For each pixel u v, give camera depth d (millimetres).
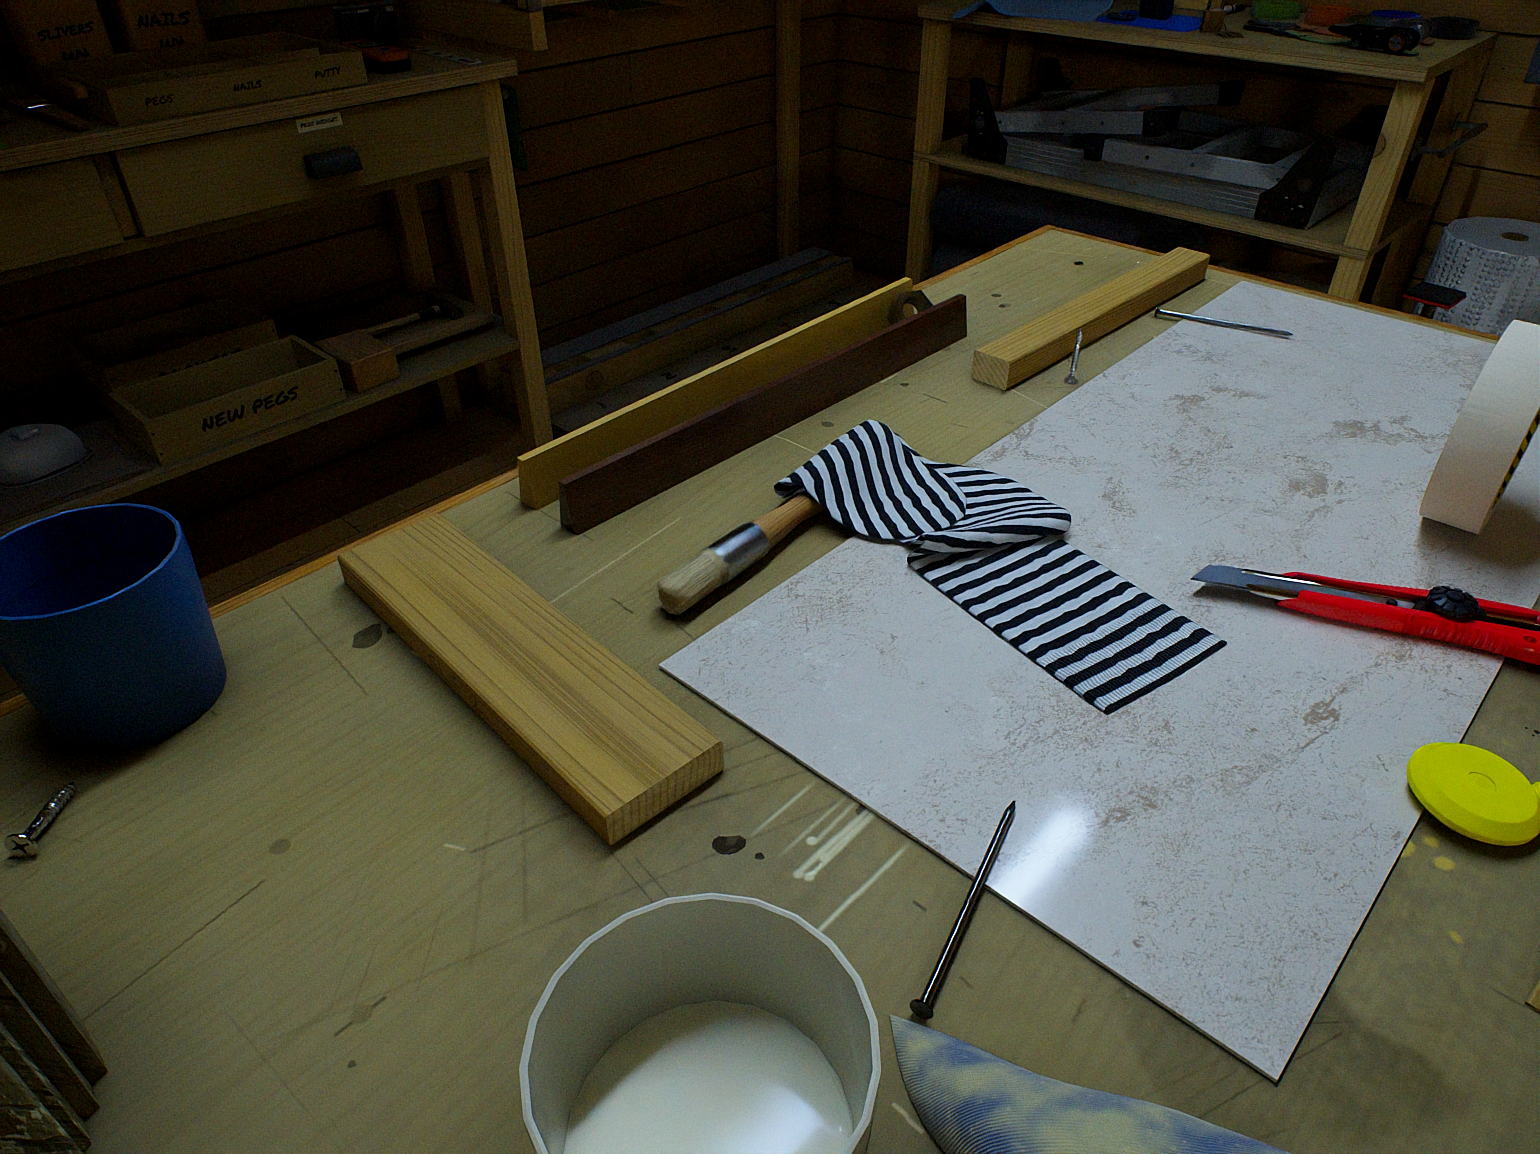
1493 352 521
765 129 2779
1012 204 2317
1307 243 1882
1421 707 466
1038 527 562
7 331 1701
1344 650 498
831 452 606
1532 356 514
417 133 1647
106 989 360
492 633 487
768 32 2648
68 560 468
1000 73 2563
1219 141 2030
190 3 1578
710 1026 309
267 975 364
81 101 1407
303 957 370
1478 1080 332
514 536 584
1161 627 509
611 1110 289
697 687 479
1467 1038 344
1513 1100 327
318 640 511
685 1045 304
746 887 393
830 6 2771
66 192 1336
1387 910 384
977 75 2607
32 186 1307
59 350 1767
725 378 691
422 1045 343
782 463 648
